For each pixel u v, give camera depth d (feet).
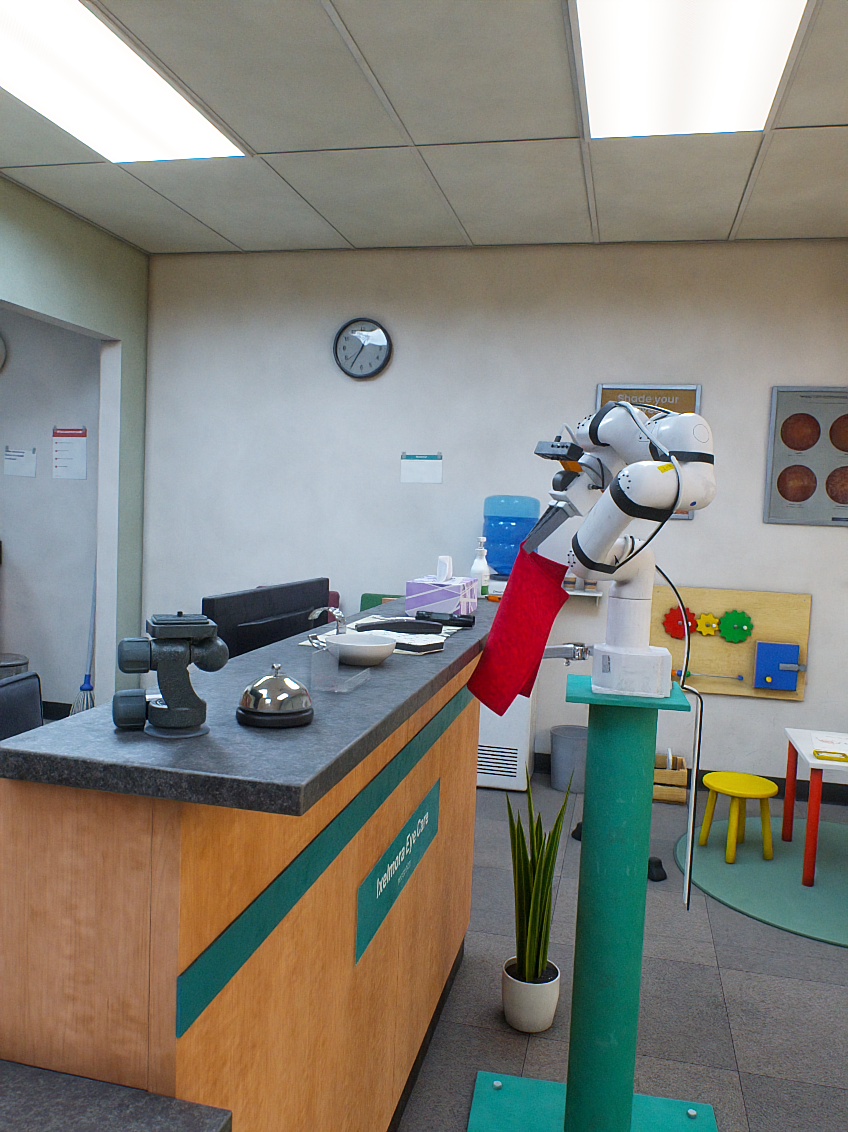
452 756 7.070
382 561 14.944
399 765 5.300
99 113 9.740
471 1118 6.145
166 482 15.763
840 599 13.350
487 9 7.451
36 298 12.735
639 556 5.276
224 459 15.484
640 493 4.705
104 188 12.261
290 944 3.678
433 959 6.785
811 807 10.321
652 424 5.090
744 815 11.617
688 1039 7.260
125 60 8.516
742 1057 7.043
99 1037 2.797
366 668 4.268
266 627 5.317
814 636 13.465
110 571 15.203
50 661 16.522
